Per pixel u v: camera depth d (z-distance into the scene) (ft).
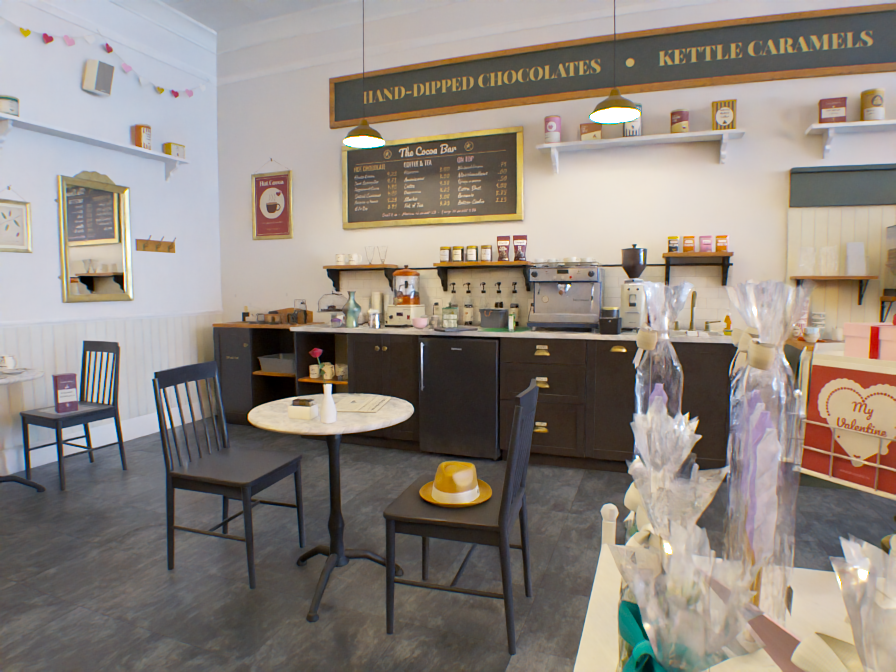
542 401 12.133
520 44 13.619
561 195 13.592
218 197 17.386
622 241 13.172
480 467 12.340
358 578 7.557
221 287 17.634
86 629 6.221
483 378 12.444
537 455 12.511
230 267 17.436
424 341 12.883
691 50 12.195
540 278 12.357
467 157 14.304
